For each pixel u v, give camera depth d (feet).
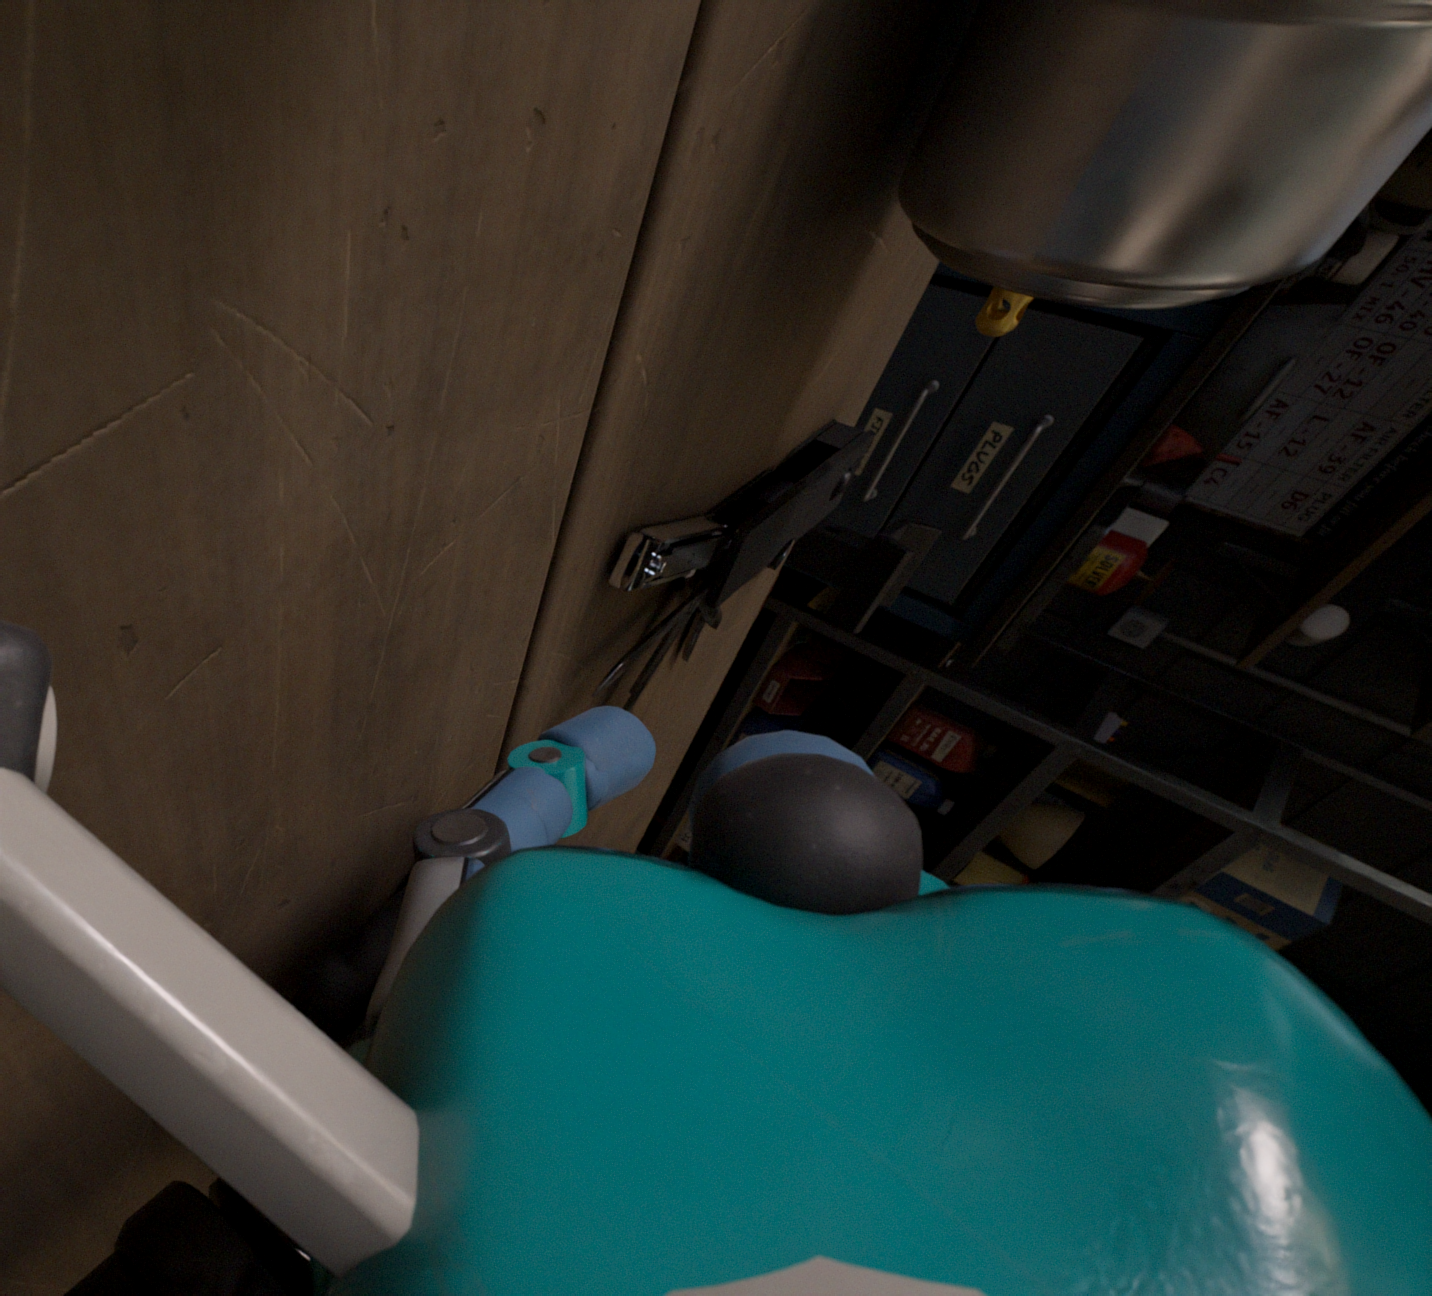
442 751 0.675
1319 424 5.335
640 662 0.928
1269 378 4.308
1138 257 0.481
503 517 0.529
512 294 0.410
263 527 0.380
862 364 0.879
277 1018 0.174
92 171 0.244
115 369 0.284
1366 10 0.387
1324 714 6.024
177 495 0.334
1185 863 6.378
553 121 0.363
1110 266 0.489
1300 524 5.614
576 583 0.673
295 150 0.285
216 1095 0.166
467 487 0.480
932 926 0.167
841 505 5.770
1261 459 5.595
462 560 0.523
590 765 0.474
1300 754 6.031
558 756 0.470
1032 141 0.483
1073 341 4.504
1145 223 0.471
